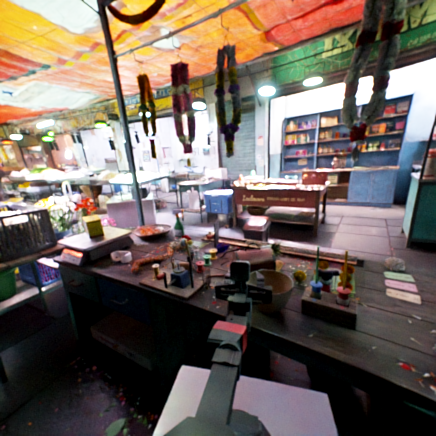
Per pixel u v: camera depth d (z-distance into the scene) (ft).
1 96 16.408
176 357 4.562
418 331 2.673
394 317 2.871
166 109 19.857
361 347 2.473
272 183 12.988
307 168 18.529
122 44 9.801
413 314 2.917
